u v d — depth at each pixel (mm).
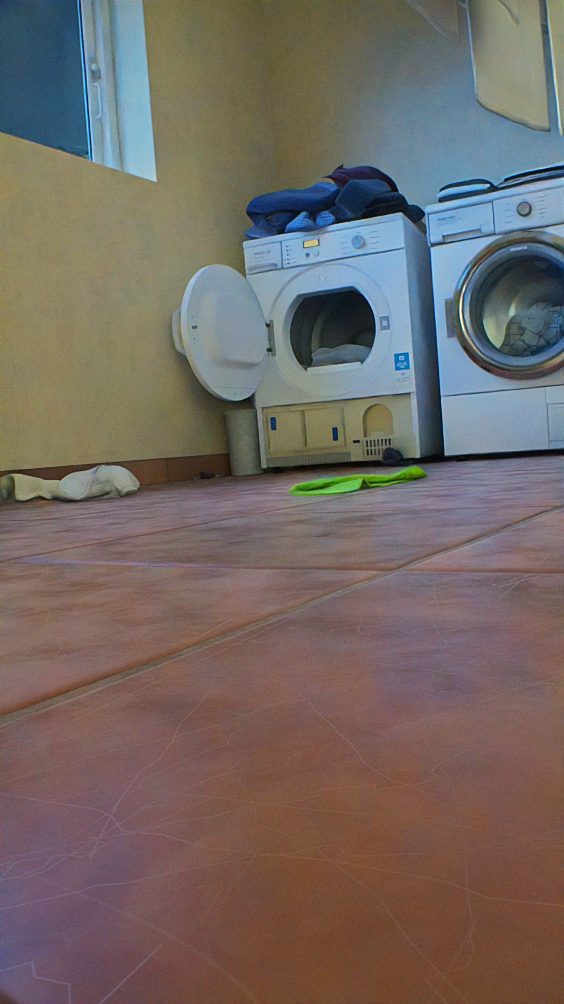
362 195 2696
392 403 2812
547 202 2471
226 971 131
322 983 126
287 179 3507
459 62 3114
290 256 2871
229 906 151
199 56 3099
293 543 735
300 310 3181
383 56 3252
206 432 3086
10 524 1310
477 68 1839
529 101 2133
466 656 312
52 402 2472
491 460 2582
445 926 139
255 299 2856
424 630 360
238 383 2757
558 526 704
